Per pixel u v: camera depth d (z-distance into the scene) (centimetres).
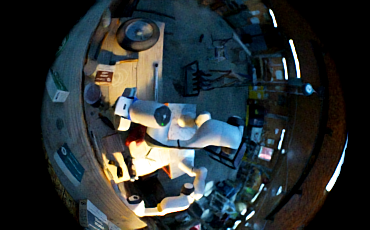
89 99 35.0
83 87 31.5
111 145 48.8
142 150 69.6
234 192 357.7
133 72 54.7
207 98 240.7
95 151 41.7
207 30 198.5
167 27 127.6
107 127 48.5
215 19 211.3
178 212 176.0
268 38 290.8
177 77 173.1
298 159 106.1
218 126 35.2
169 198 46.9
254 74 250.4
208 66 224.9
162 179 185.3
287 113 347.0
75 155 9.5
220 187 387.0
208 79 163.3
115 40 35.7
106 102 45.7
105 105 45.5
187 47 171.8
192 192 55.6
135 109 26.6
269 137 455.3
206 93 235.3
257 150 504.2
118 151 52.7
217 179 380.5
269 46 313.0
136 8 62.2
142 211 35.6
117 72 46.4
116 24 28.3
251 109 468.4
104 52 33.7
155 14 98.0
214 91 256.1
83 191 8.6
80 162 10.5
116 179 53.3
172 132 96.9
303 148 95.6
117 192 37.0
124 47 40.1
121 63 46.4
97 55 29.3
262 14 144.4
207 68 223.6
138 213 33.0
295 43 76.3
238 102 381.4
